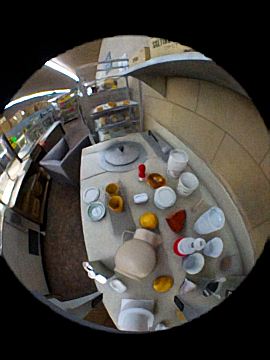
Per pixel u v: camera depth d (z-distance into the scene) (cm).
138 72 29.4
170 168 48.9
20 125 252.2
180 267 28.9
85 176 61.7
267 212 10.8
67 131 373.3
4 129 144.8
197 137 45.1
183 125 51.8
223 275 19.5
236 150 24.3
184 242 26.6
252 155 16.8
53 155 133.4
